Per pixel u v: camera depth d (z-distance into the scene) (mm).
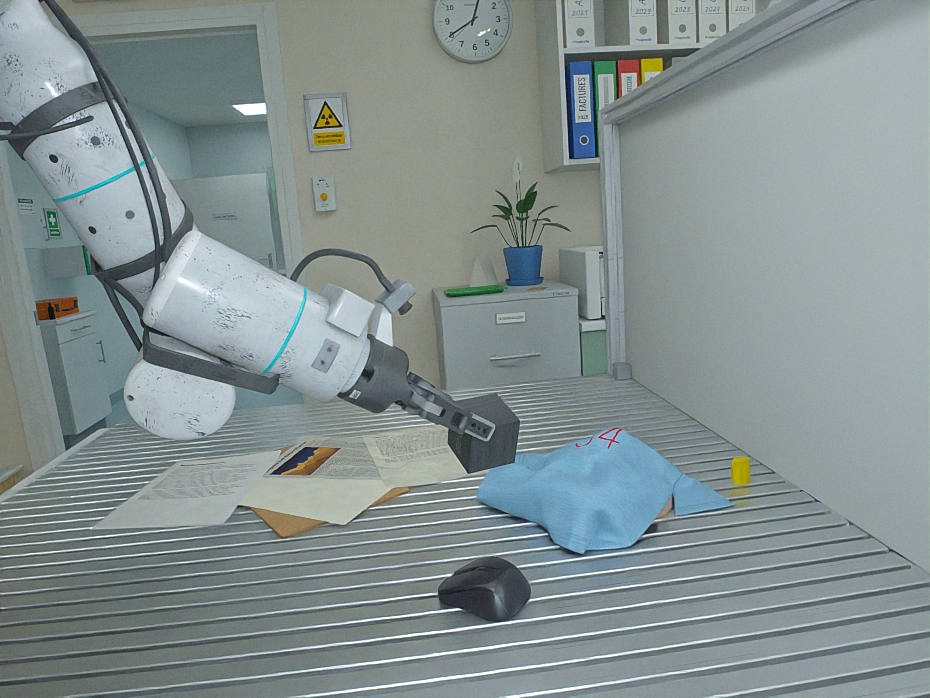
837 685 514
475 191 2390
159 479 1108
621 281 1540
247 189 7052
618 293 1547
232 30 2229
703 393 1163
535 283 2253
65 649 640
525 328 2046
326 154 2309
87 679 592
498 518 869
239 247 7150
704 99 1051
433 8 2251
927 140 607
